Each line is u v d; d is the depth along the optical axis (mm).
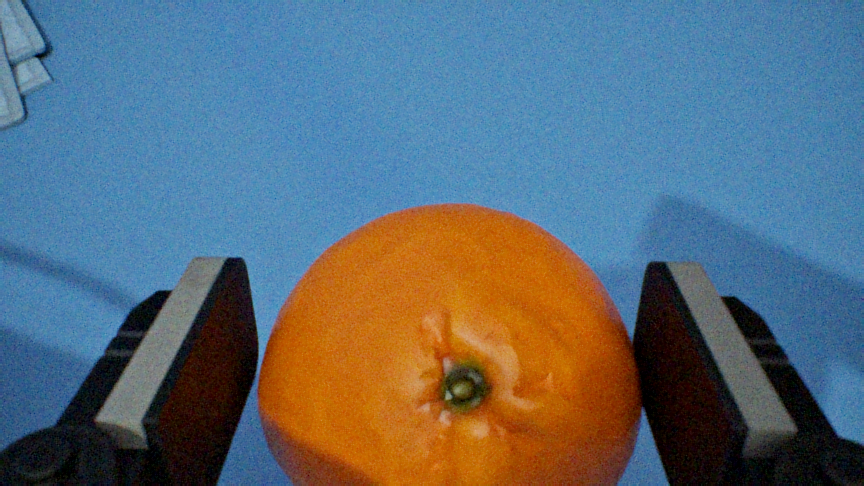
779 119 273
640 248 242
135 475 74
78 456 70
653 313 104
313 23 334
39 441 69
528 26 320
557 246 108
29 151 297
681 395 91
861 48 293
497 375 88
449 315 90
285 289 244
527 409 87
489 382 89
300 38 328
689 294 96
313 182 273
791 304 225
